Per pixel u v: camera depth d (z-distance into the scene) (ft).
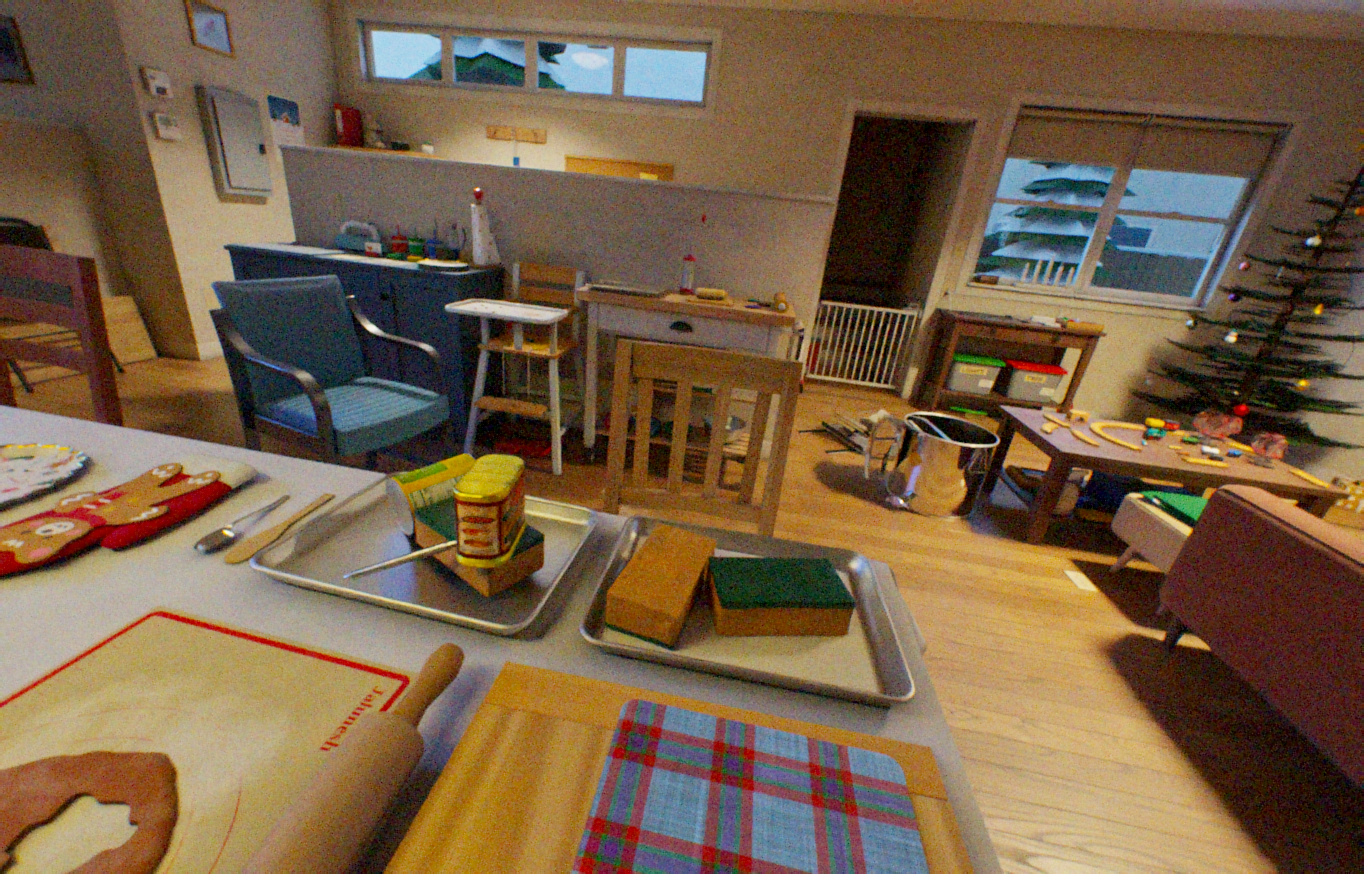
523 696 1.432
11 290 8.833
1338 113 10.535
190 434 8.004
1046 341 11.776
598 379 7.905
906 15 11.097
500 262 8.570
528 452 8.492
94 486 2.256
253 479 2.436
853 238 18.166
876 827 1.198
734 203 7.897
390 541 2.098
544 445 8.880
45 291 9.245
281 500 2.285
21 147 9.023
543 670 1.520
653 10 11.870
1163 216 11.813
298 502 2.297
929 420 8.642
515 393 9.276
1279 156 10.915
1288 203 11.173
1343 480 9.958
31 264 4.212
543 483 7.672
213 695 1.402
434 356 6.452
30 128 9.096
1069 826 3.747
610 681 1.577
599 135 12.976
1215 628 4.924
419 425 6.070
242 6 10.946
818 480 8.698
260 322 5.684
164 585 1.760
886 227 17.874
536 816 1.153
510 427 9.489
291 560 1.932
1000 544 7.343
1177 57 10.647
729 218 7.983
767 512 3.832
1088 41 10.792
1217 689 5.150
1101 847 3.633
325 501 2.310
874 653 1.788
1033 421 7.968
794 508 7.721
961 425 8.476
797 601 1.761
